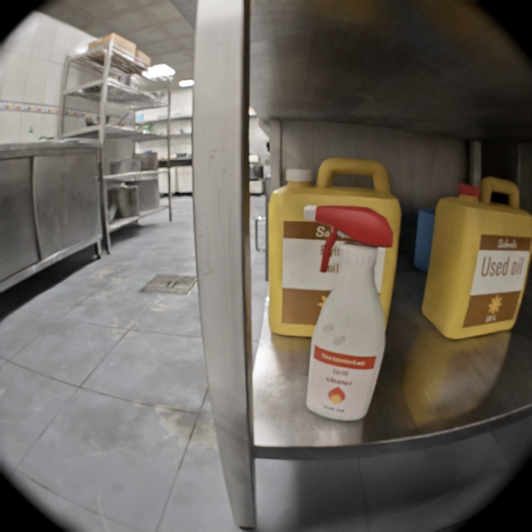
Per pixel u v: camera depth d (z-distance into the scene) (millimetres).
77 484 441
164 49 3908
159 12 2596
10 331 1032
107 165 2897
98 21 2408
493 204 522
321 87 580
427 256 941
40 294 1460
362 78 480
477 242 474
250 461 316
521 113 406
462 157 1055
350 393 352
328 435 349
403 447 325
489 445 503
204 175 224
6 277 1178
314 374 373
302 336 603
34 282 1635
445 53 277
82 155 1762
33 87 1528
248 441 303
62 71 1809
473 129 745
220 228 235
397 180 1122
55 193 1532
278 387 453
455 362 467
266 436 353
